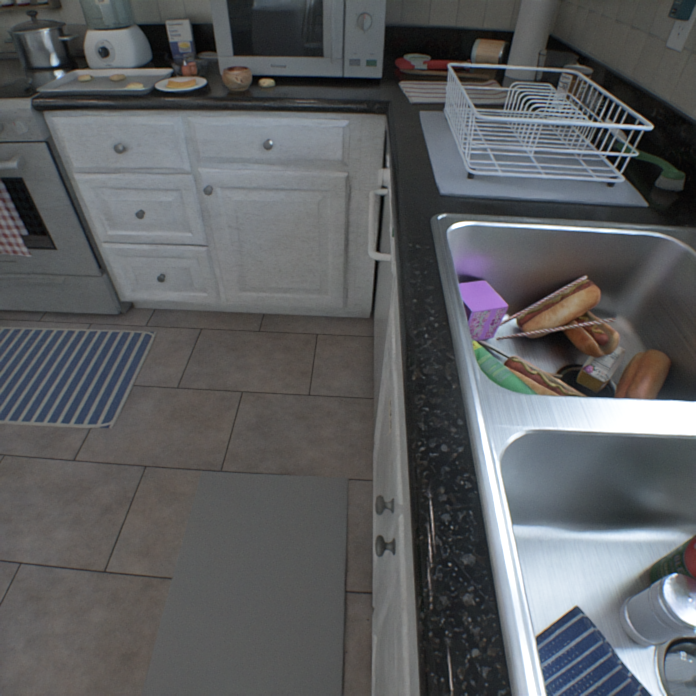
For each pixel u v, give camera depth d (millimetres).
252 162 1383
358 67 1332
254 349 1791
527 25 1339
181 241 1597
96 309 1833
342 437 1496
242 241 1585
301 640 1059
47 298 1803
